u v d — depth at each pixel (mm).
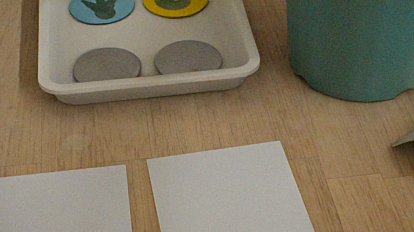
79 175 643
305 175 641
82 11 801
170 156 657
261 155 656
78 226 605
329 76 692
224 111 698
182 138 674
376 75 679
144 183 637
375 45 656
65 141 674
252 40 720
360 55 665
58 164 654
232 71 689
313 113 694
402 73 685
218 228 601
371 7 630
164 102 708
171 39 769
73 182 638
